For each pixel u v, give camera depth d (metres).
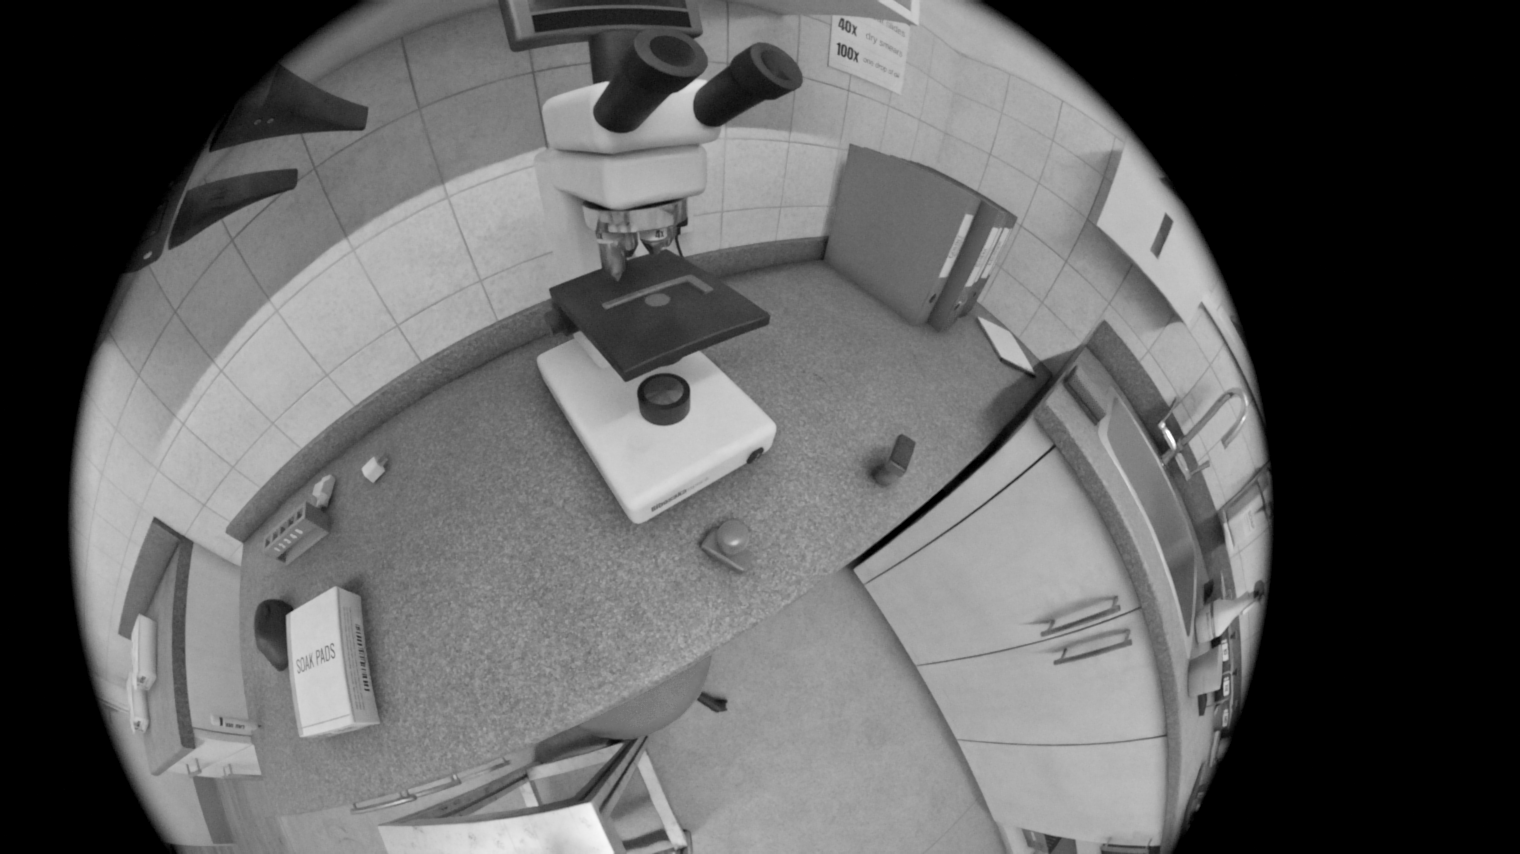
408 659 0.339
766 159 0.434
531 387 0.509
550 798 0.856
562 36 0.068
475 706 0.320
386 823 0.304
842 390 0.489
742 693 0.992
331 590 0.324
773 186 0.494
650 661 0.341
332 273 0.271
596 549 0.394
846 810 0.800
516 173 0.317
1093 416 0.286
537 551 0.395
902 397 0.485
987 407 0.483
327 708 0.260
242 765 0.311
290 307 0.255
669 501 0.382
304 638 0.294
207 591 0.314
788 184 0.497
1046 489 0.368
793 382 0.496
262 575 0.383
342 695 0.269
